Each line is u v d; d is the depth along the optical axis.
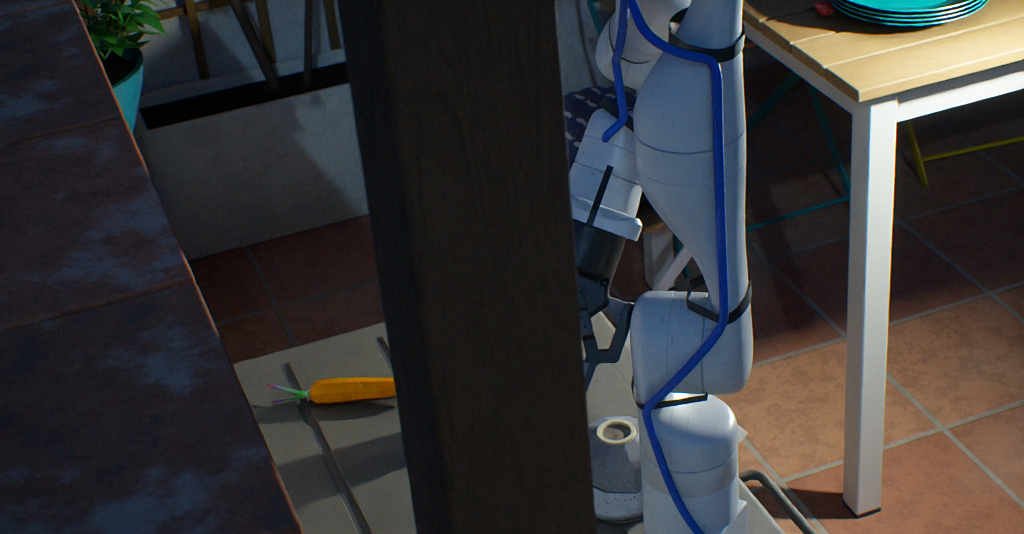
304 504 1.807
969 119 3.604
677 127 1.310
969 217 3.252
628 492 1.726
